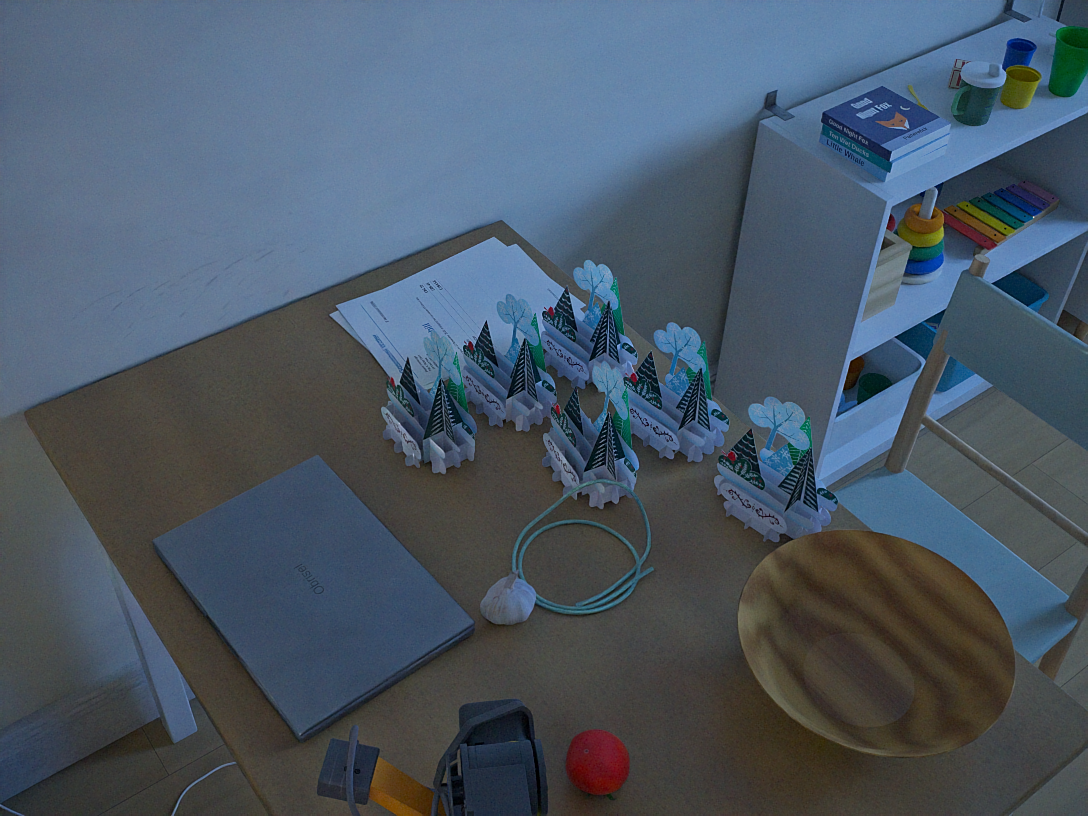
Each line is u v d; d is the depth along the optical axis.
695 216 2.213
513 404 1.547
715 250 2.315
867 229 2.012
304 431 1.546
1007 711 1.278
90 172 1.435
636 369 1.647
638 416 1.533
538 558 1.408
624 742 1.239
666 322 2.356
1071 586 2.339
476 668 1.298
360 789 0.980
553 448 1.486
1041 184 2.584
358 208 1.717
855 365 2.643
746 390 2.471
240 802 1.974
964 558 1.797
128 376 1.610
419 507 1.459
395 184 1.733
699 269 2.319
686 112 2.028
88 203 1.457
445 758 1.014
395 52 1.600
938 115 2.148
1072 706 1.284
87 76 1.365
